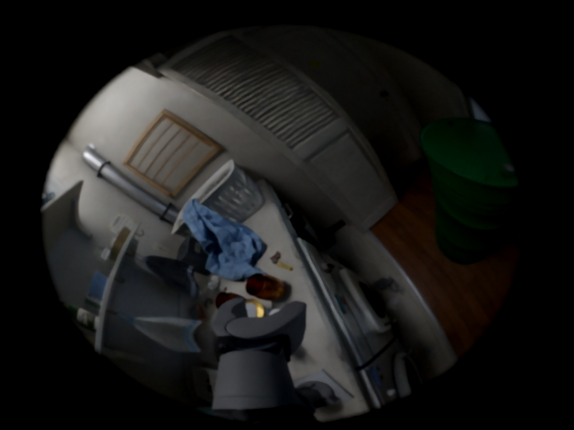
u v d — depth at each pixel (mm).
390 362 346
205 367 438
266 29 339
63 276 226
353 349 305
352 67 683
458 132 351
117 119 535
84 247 418
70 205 320
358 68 681
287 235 677
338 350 292
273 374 81
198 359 481
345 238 1566
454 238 606
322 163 971
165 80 462
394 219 1331
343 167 1023
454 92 343
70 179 418
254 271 594
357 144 945
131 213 857
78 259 352
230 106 631
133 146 733
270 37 419
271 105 689
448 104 512
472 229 427
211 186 1089
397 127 1134
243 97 624
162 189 995
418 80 522
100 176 697
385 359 347
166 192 1019
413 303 822
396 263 1107
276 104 686
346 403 136
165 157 896
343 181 1086
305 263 575
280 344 139
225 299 569
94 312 276
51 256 201
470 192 322
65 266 261
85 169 560
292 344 164
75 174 464
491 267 477
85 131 431
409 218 1230
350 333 366
